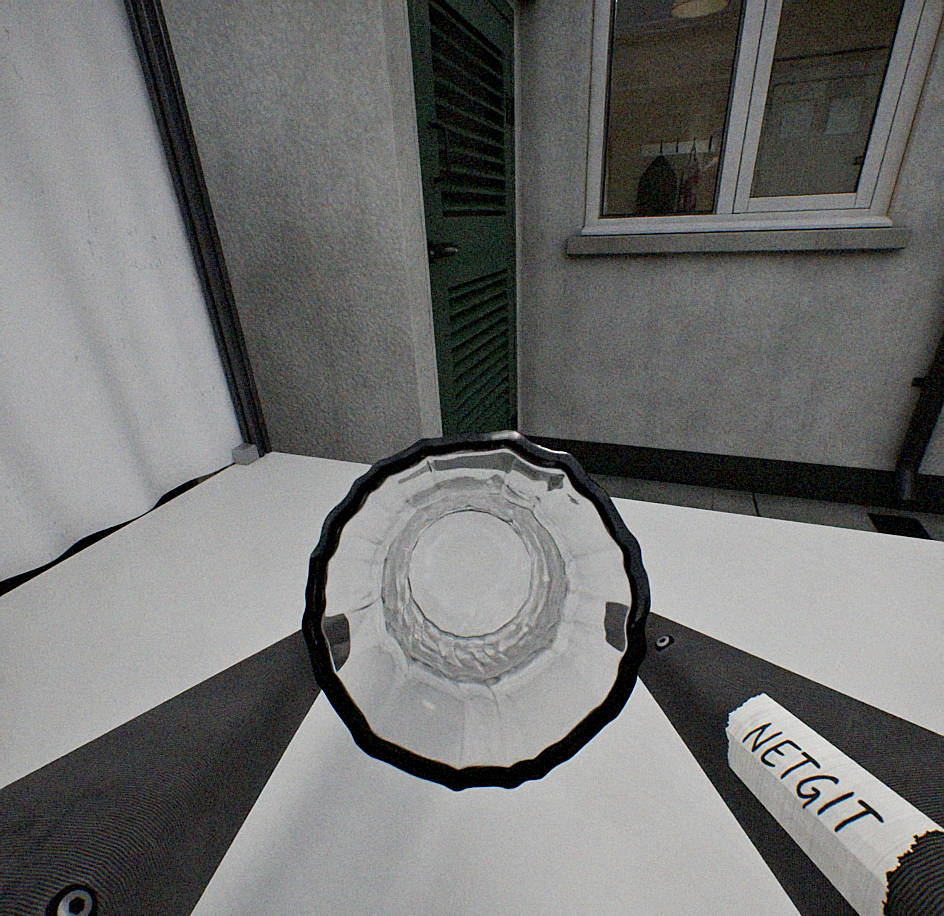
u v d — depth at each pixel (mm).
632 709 398
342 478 779
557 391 2244
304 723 398
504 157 1730
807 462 2023
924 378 1765
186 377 751
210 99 1154
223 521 678
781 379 1925
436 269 1325
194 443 784
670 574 544
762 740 61
